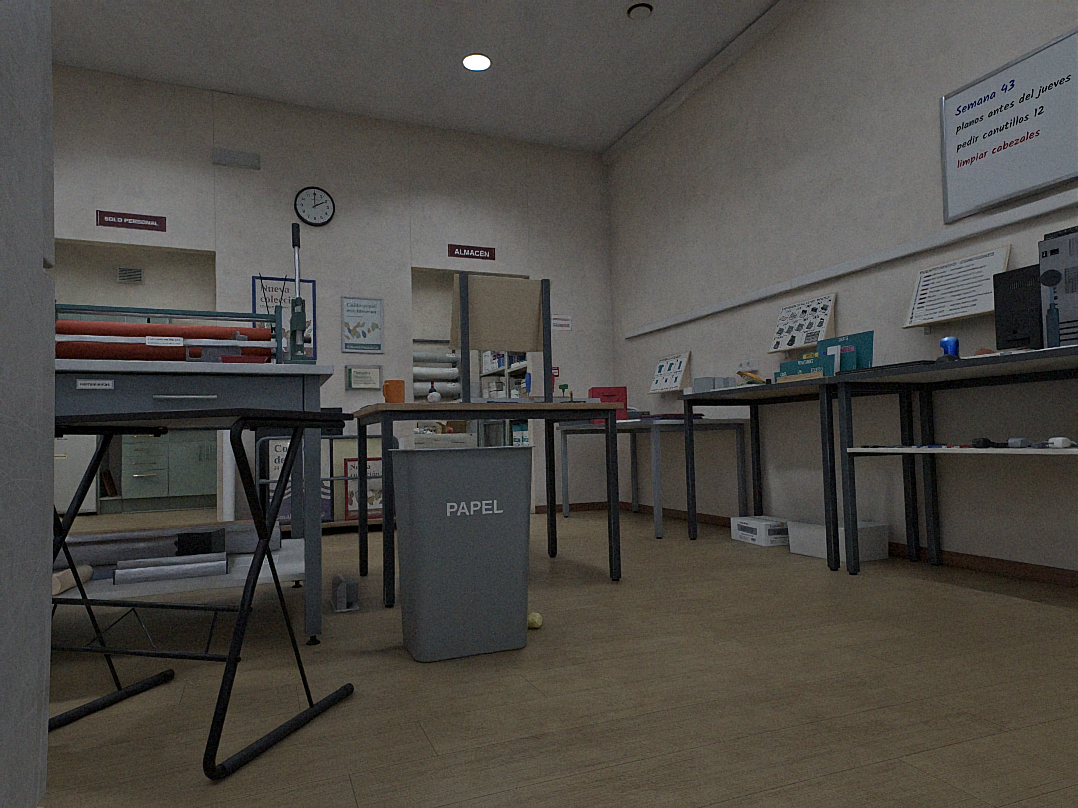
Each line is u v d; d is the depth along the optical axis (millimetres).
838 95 3888
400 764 1374
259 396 2182
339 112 5494
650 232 5714
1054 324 2363
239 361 2177
